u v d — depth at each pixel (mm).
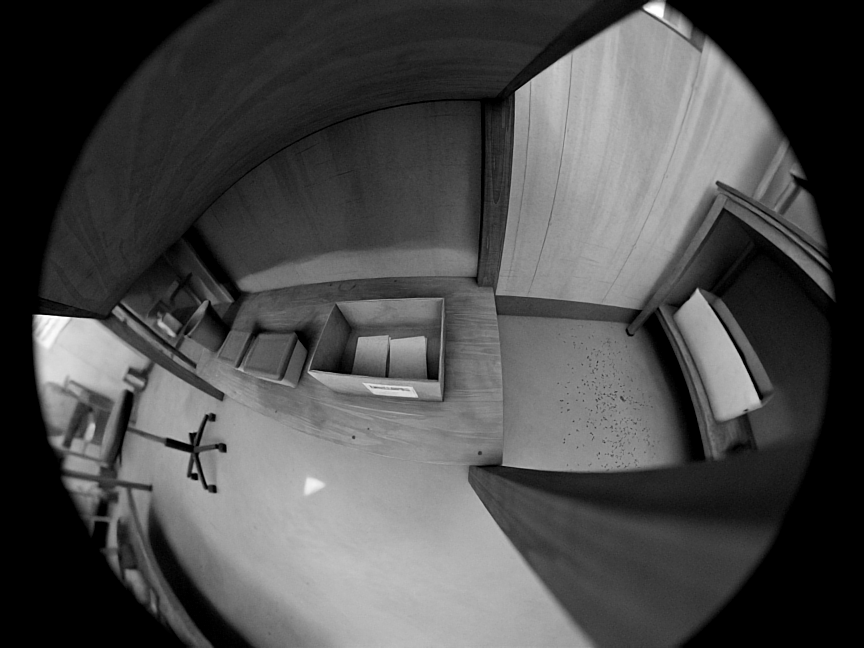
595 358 683
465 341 514
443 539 377
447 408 418
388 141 337
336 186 438
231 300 787
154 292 337
